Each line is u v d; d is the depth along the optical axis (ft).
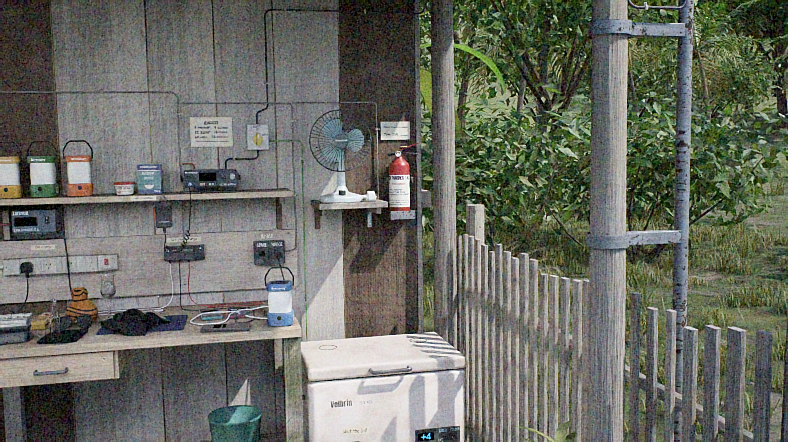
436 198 10.755
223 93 10.189
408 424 9.384
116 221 10.016
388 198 10.858
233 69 10.191
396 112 10.772
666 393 5.995
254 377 10.635
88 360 8.375
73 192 9.344
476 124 30.904
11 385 8.211
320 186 10.610
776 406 14.136
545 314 8.191
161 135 10.051
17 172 9.250
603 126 5.870
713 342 5.406
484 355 10.039
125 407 10.258
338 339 10.402
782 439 4.981
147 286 10.109
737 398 5.186
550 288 7.989
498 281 9.445
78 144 9.822
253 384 10.641
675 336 5.924
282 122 10.409
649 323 6.199
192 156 10.168
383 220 10.870
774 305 22.737
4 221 9.590
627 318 20.293
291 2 10.289
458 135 27.689
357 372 9.169
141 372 10.265
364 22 10.550
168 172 10.115
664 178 29.965
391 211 10.494
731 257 29.622
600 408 6.067
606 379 6.023
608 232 5.924
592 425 6.135
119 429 10.266
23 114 9.636
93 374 8.400
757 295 23.055
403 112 10.796
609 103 5.831
